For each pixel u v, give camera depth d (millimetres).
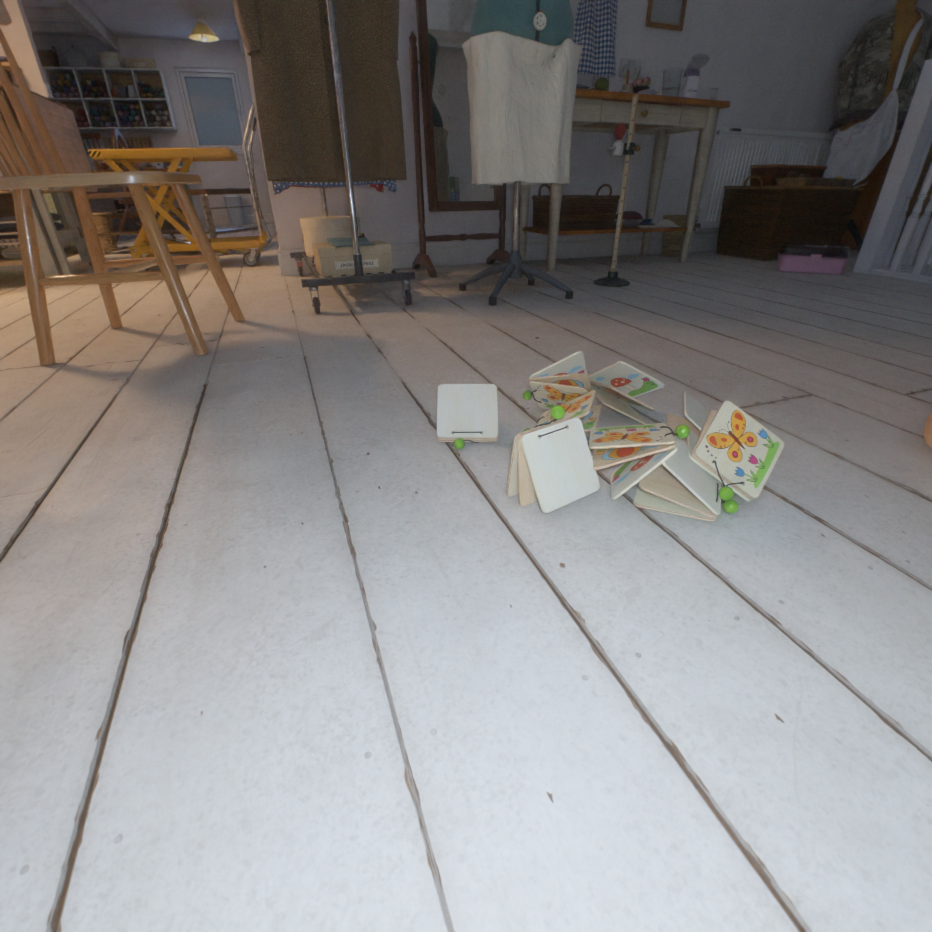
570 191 2931
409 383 1124
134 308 1928
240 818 344
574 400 865
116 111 6033
